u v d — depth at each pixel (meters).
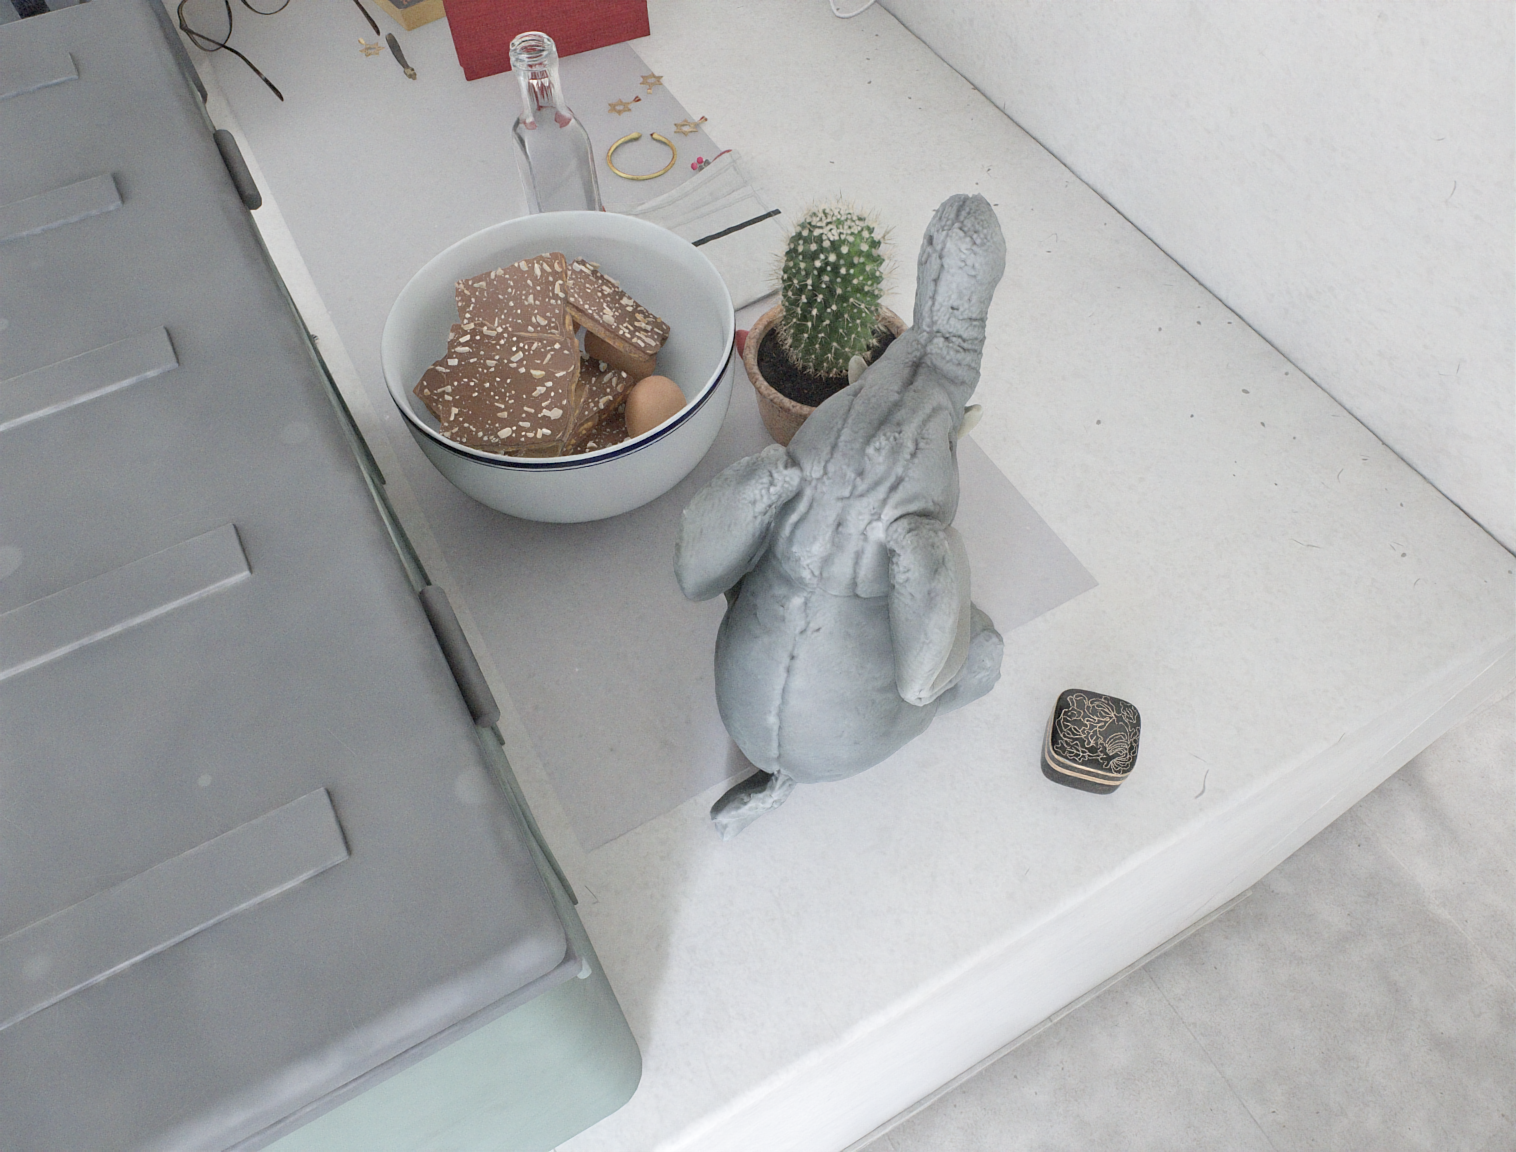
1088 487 0.739
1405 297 0.699
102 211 0.448
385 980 0.277
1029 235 0.884
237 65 1.036
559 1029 0.361
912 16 1.047
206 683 0.325
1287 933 1.578
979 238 0.488
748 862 0.598
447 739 0.314
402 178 0.936
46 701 0.323
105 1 0.540
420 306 0.708
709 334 0.740
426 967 0.278
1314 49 0.682
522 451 0.662
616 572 0.706
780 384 0.696
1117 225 0.889
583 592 0.697
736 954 0.571
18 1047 0.269
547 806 0.618
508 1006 0.298
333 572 0.347
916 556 0.476
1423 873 1.623
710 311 0.724
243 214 0.457
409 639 0.333
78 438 0.380
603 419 0.733
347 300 0.853
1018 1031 1.333
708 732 0.641
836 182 0.926
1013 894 0.586
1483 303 0.653
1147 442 0.761
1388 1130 1.434
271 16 1.083
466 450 0.619
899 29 1.054
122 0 0.540
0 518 0.361
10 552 0.353
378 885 0.290
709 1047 0.546
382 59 1.038
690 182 0.909
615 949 0.573
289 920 0.285
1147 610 0.684
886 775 0.625
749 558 0.525
